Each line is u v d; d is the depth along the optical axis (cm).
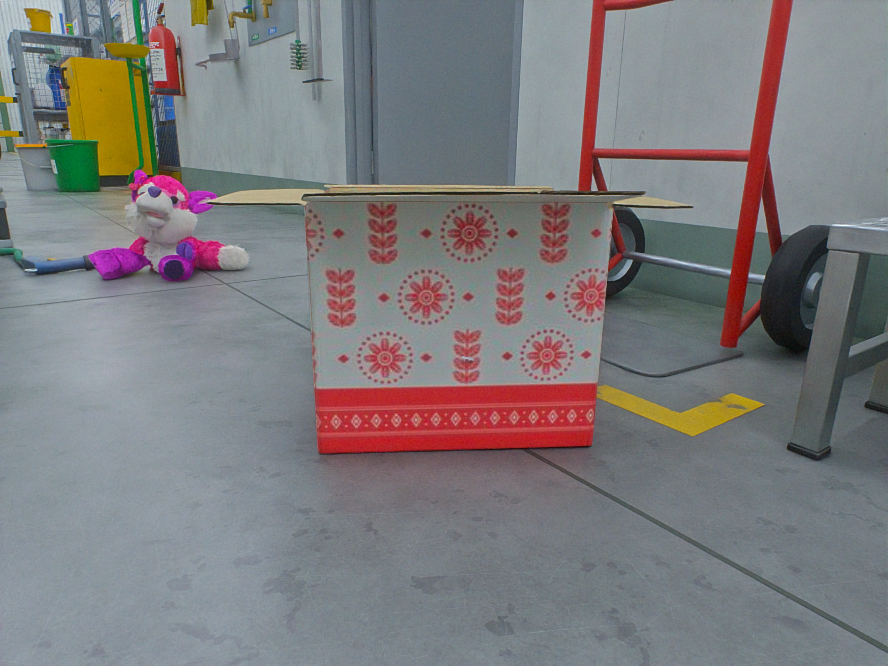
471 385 61.9
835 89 103.5
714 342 102.6
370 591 43.6
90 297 126.3
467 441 63.7
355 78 233.6
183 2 377.3
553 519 52.5
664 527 51.5
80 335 101.1
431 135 256.8
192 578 44.6
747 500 55.8
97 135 457.2
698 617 41.6
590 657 38.2
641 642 39.4
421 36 242.9
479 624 40.7
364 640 39.2
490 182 283.1
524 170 165.3
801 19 105.9
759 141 86.9
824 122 105.6
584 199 54.2
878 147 99.9
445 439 63.4
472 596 43.3
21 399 75.4
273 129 296.9
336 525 51.2
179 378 83.0
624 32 134.1
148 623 40.4
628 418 72.7
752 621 41.3
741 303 93.5
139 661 37.4
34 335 100.7
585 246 58.6
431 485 57.5
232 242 202.1
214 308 119.2
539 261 58.7
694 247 128.8
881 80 98.1
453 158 266.7
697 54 121.7
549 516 52.9
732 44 116.0
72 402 74.7
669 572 46.1
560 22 147.7
